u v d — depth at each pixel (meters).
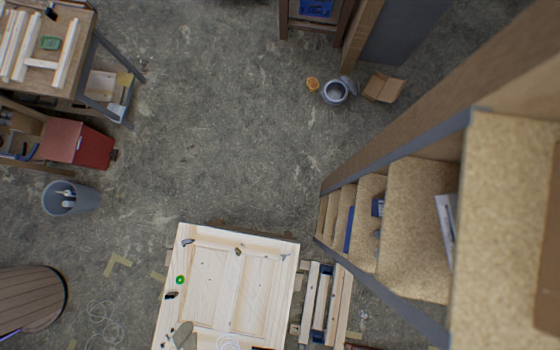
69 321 2.237
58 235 2.328
